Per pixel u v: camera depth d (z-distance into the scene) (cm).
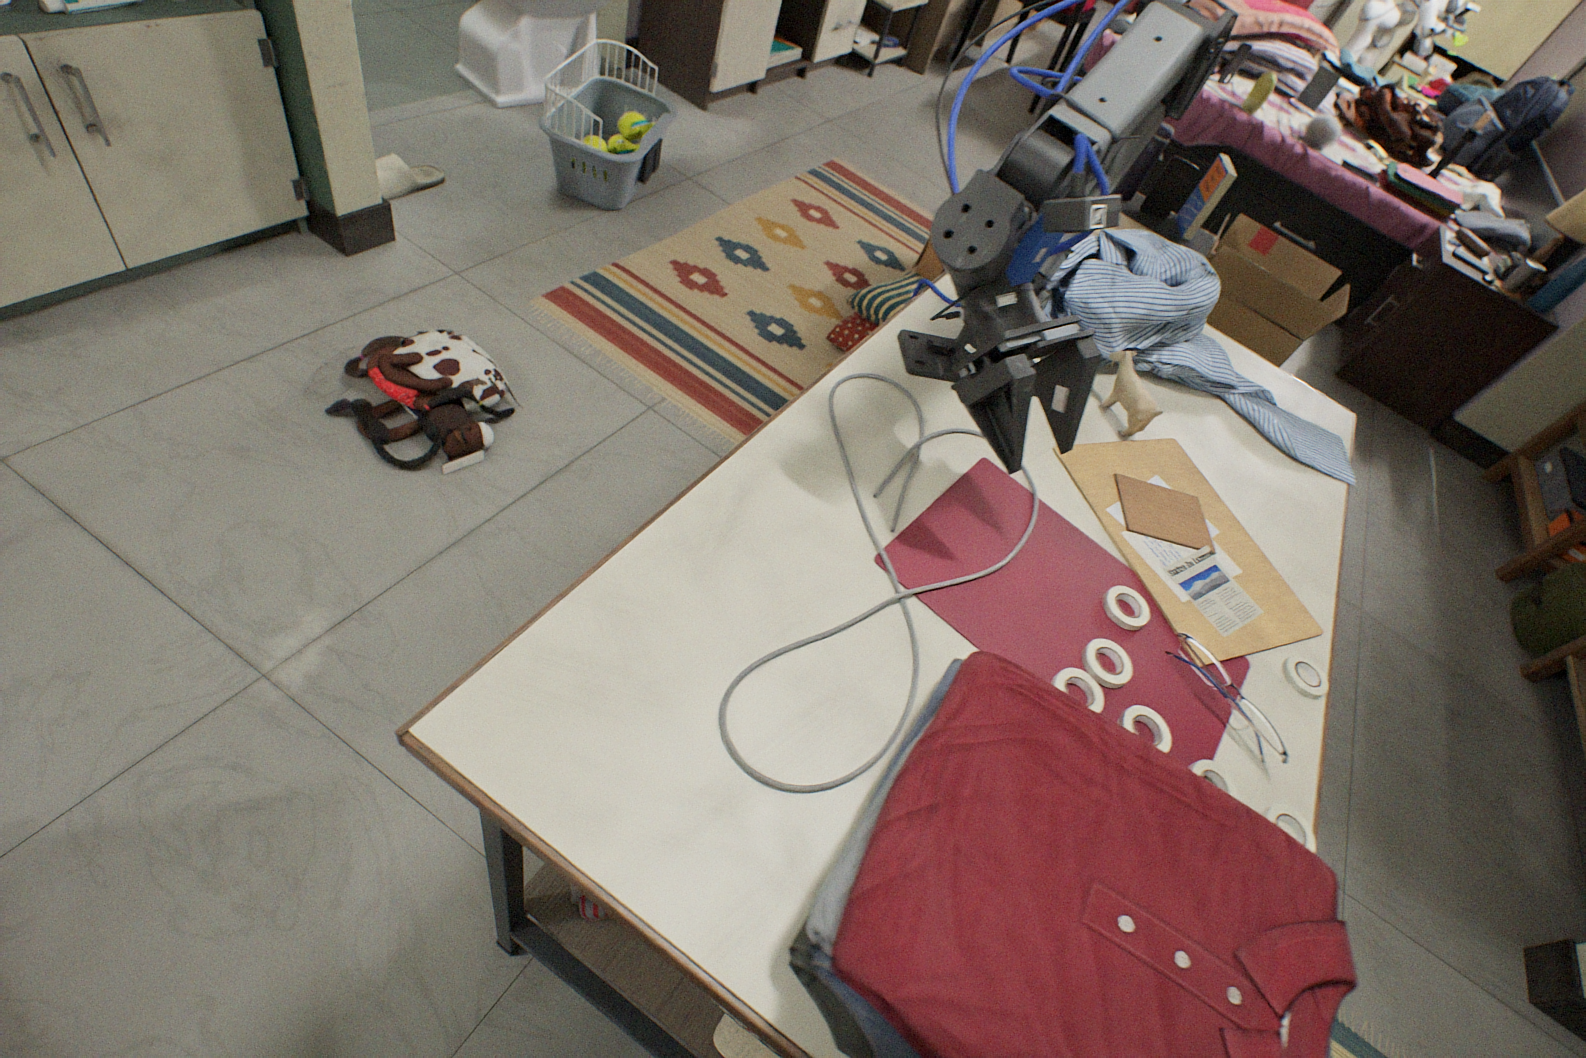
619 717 54.5
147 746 106.9
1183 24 68.0
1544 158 345.9
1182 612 78.8
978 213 58.0
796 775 56.0
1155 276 102.0
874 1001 41.8
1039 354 68.3
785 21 311.2
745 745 56.1
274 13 142.0
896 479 78.7
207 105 143.3
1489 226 302.0
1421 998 144.8
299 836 106.0
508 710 52.4
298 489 137.5
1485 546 257.8
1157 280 100.0
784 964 48.1
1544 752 200.8
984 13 412.7
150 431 135.6
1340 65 413.2
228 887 100.2
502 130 228.1
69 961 91.4
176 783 105.3
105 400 136.5
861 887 44.1
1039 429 91.9
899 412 85.6
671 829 51.0
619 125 221.9
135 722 108.2
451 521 143.1
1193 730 70.1
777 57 299.4
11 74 118.5
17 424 129.0
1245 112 314.7
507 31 224.2
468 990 101.4
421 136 213.8
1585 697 198.4
